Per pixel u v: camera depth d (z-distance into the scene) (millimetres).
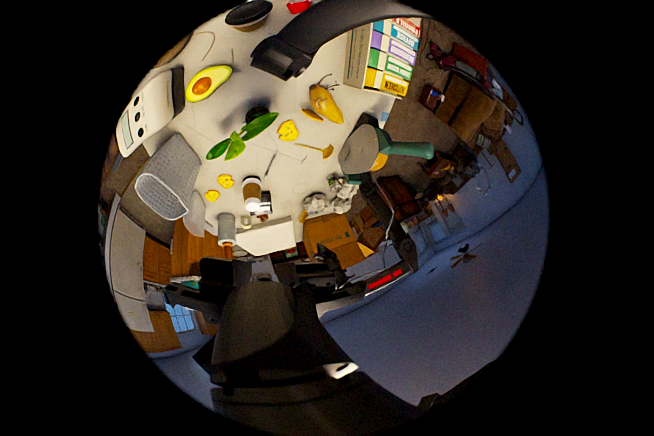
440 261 2748
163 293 734
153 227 729
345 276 421
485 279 601
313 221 773
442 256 2990
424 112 941
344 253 696
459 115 526
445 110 698
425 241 4238
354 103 254
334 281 92
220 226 407
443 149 1783
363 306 2915
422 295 1757
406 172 2208
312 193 569
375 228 3419
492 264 635
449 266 2007
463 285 999
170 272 1006
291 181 456
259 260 2924
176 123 95
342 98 235
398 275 343
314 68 147
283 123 253
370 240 3286
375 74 140
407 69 112
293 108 229
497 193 1151
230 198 395
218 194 346
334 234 753
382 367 563
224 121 179
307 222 764
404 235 376
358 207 2905
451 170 1813
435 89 531
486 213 1667
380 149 269
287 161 371
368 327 1672
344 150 382
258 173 364
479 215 1951
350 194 521
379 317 1883
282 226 668
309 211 565
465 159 1628
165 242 1120
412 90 672
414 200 1874
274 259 2996
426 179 2947
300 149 349
